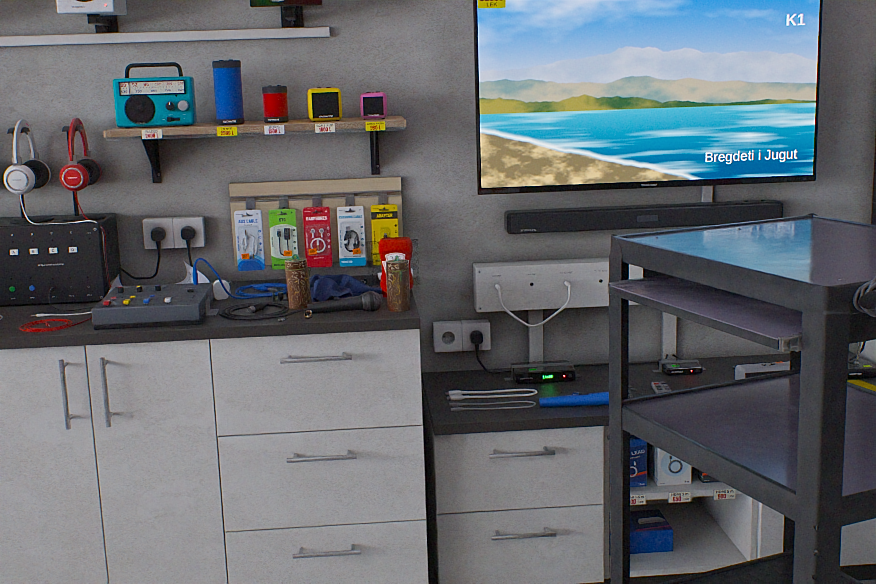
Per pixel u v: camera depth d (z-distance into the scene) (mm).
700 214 3054
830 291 1771
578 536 2818
